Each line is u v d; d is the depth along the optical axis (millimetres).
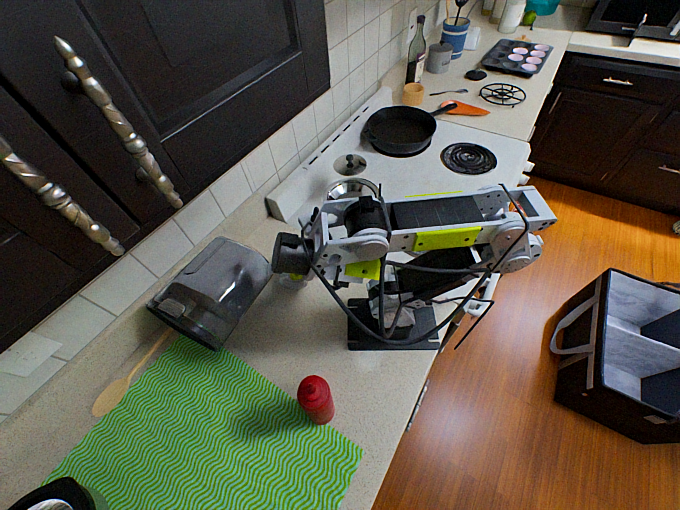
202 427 593
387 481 1237
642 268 1760
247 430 586
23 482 557
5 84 175
